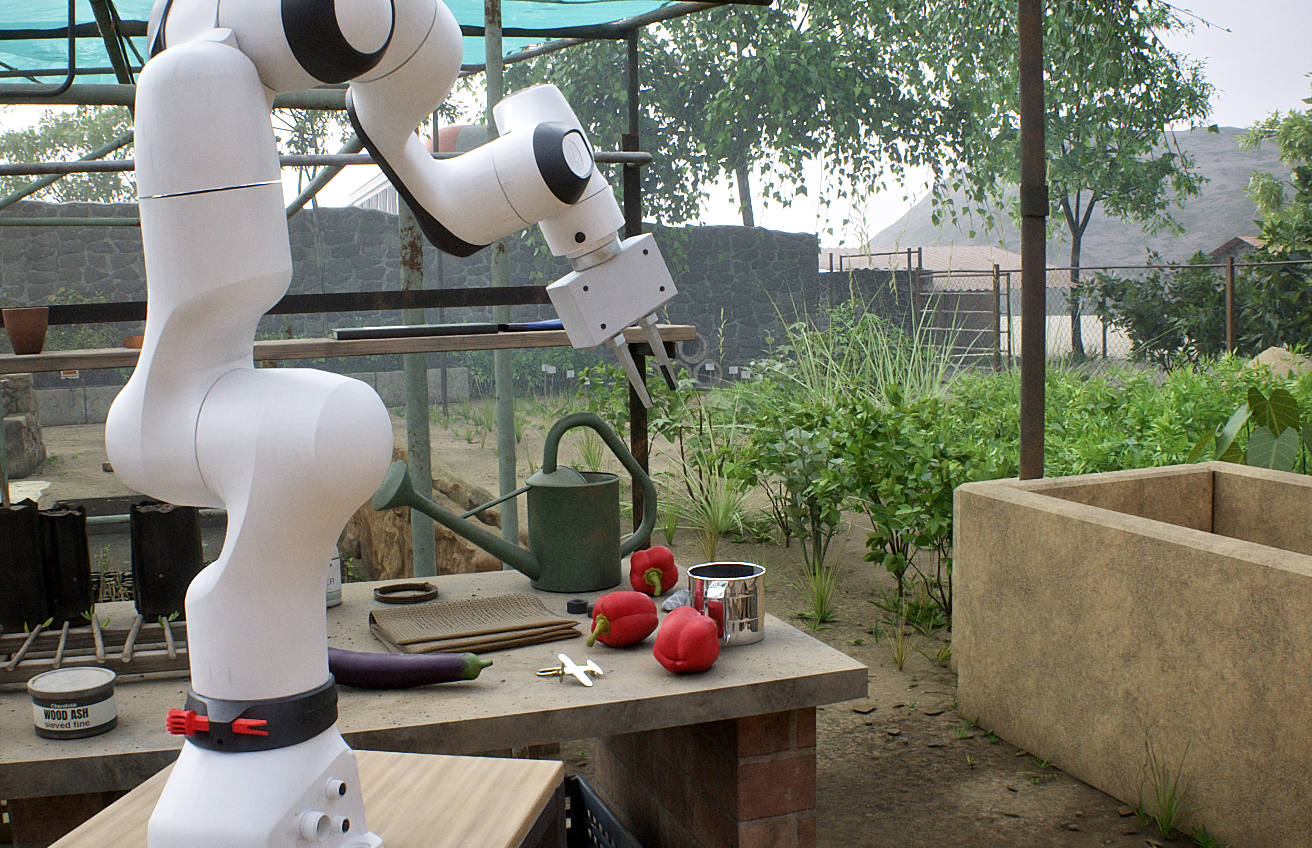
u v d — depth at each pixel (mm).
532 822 1123
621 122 16875
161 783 1180
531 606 1867
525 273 16818
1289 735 2537
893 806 3162
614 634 1697
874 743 3624
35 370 1771
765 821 1648
